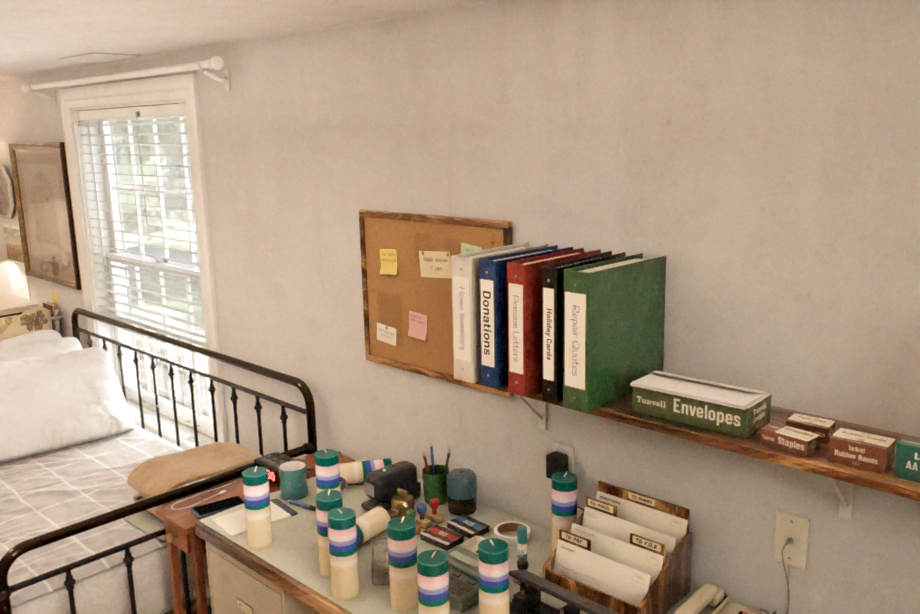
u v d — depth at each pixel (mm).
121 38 2735
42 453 3390
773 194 1675
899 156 1504
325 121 2641
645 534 1903
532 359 1841
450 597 1867
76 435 3403
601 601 1825
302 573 2042
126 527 2730
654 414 1694
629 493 1987
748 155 1698
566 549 1931
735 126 1707
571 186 2017
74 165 4026
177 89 3226
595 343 1710
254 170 2969
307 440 3015
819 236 1625
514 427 2282
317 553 2136
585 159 1976
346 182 2618
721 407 1591
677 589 1871
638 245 1913
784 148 1645
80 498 2960
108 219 4153
